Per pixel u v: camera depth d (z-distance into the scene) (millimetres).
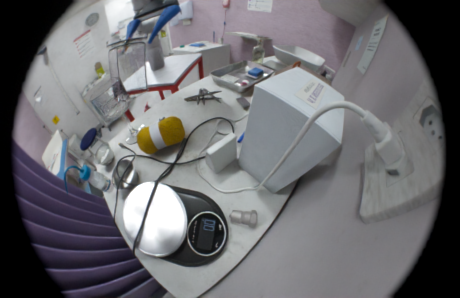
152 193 217
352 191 85
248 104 398
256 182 278
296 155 145
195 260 175
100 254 109
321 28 439
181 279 157
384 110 63
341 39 391
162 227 191
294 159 152
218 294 126
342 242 56
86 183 750
